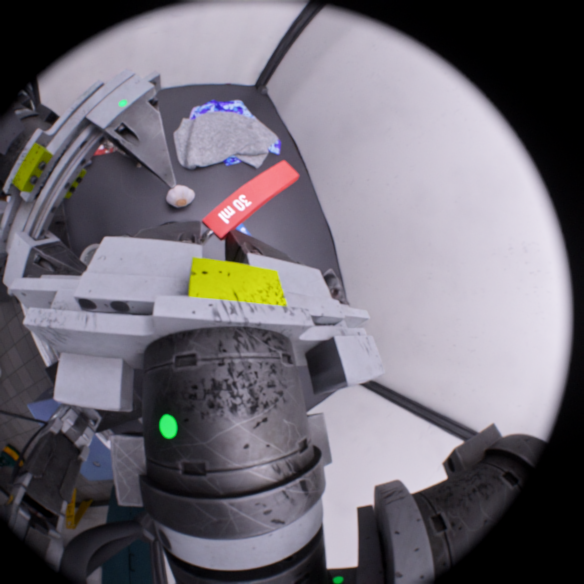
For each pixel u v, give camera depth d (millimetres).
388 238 349
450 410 274
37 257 65
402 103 114
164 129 294
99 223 299
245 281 51
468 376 225
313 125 330
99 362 53
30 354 788
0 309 597
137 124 57
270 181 113
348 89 173
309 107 290
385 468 292
